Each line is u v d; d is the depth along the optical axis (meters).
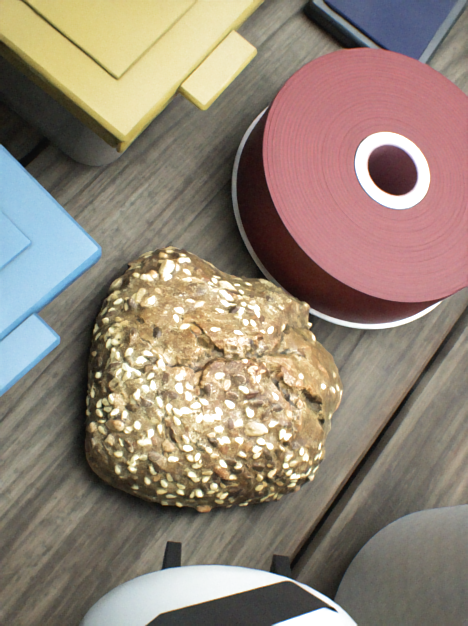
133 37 0.341
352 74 0.404
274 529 0.374
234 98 0.428
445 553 0.311
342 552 0.380
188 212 0.403
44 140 0.399
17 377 0.294
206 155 0.414
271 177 0.375
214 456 0.339
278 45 0.445
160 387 0.338
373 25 0.451
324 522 0.384
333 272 0.372
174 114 0.415
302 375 0.359
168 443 0.335
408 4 0.462
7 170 0.312
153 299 0.355
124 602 0.195
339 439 0.395
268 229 0.385
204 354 0.346
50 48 0.330
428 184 0.399
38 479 0.350
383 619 0.325
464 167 0.409
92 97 0.330
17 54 0.328
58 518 0.348
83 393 0.365
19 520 0.344
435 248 0.391
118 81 0.335
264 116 0.392
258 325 0.357
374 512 0.390
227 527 0.368
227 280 0.381
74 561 0.346
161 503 0.349
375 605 0.335
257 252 0.403
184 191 0.405
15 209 0.309
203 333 0.349
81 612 0.341
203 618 0.168
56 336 0.302
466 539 0.307
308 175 0.381
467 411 0.419
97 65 0.335
